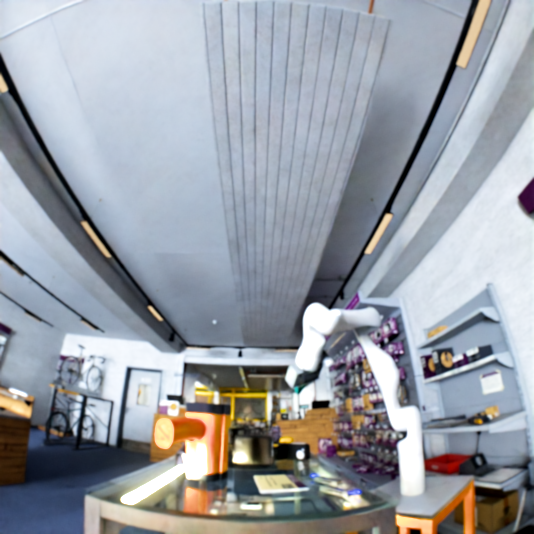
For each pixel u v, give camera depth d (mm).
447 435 1764
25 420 1794
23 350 4503
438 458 1647
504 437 1147
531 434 923
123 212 2283
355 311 830
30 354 4722
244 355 6219
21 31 765
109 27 934
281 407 4918
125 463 3595
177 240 2687
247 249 2459
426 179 1906
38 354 5005
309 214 2044
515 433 1064
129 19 922
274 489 394
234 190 1830
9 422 1574
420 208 2037
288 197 1889
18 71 976
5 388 1908
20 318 4507
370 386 3157
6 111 1176
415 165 1802
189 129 1605
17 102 965
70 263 2567
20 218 1861
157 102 1407
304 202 1931
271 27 903
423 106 1365
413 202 2144
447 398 1878
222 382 10015
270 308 3663
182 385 5843
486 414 1183
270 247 2431
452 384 1846
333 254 2912
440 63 1085
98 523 239
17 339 4350
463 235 1858
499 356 1251
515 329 1273
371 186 2034
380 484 1915
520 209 1228
